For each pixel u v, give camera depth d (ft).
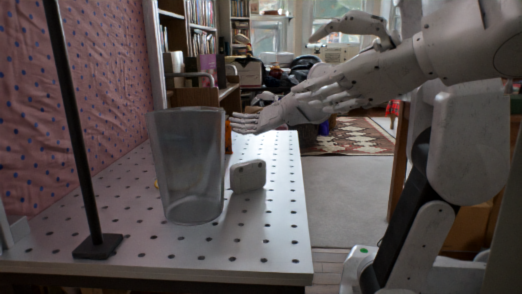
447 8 1.058
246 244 1.825
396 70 1.188
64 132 2.448
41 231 1.986
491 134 2.136
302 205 2.256
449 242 5.638
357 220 6.732
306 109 2.633
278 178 2.720
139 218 2.122
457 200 2.304
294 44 18.530
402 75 1.204
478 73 1.007
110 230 1.986
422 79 1.205
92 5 2.785
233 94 7.579
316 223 6.656
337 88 1.384
